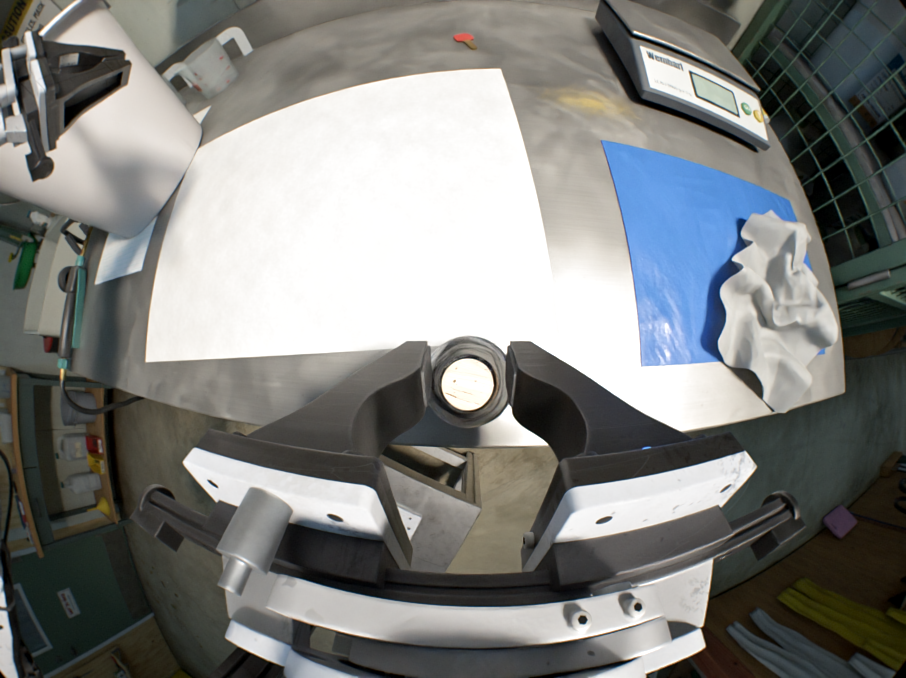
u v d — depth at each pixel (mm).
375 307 193
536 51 230
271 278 204
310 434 61
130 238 242
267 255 208
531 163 203
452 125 214
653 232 186
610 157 199
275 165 225
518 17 248
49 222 409
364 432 73
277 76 260
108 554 806
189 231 225
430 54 238
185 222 228
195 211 229
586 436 59
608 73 219
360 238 202
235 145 239
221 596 962
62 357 207
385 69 238
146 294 221
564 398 75
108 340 222
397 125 218
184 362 202
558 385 77
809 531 692
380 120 221
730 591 723
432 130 214
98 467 888
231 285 207
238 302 204
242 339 199
